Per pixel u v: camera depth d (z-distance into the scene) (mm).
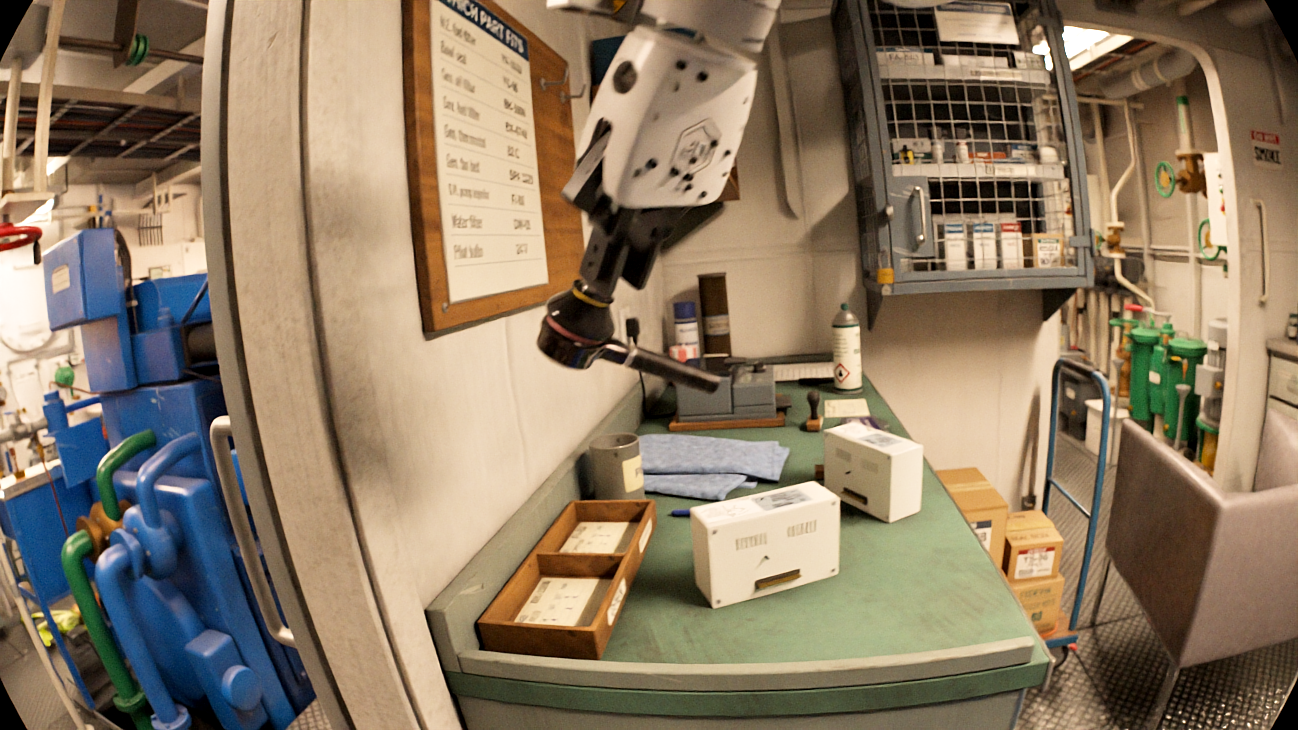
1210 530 902
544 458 848
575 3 350
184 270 3261
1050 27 1223
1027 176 1334
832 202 1750
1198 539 950
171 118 1698
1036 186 1586
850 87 1598
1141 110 2766
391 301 509
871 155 1398
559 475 843
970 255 1491
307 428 418
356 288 447
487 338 697
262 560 1542
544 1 913
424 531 534
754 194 1788
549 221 873
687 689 473
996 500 1449
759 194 1785
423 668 483
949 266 1472
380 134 487
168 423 1518
